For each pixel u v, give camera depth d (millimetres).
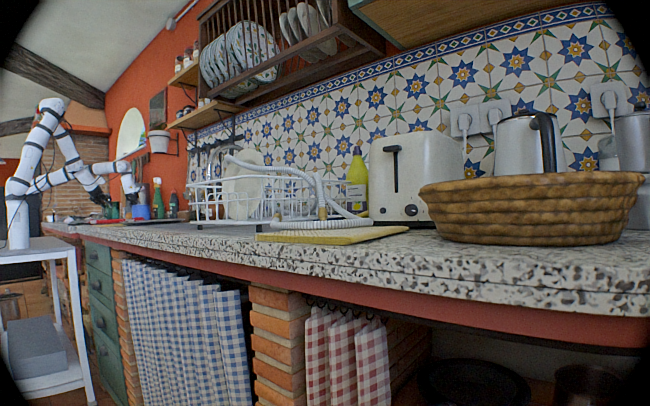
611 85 583
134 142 3079
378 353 387
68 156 1441
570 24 647
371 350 381
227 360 608
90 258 1257
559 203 278
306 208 1230
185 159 1941
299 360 484
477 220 331
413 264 291
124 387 1131
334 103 1134
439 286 276
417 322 363
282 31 952
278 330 485
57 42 2110
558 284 214
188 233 692
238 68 1146
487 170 806
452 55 848
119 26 2074
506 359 781
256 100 1423
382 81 1001
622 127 388
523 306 231
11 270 2492
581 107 653
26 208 1202
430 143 569
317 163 1200
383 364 391
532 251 279
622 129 389
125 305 1066
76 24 1938
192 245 579
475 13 739
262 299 509
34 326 1554
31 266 2669
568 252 261
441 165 575
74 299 1240
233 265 511
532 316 235
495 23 766
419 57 914
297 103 1261
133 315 1031
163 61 2164
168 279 792
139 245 782
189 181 1896
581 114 654
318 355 434
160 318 845
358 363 371
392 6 721
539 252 272
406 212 573
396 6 721
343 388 406
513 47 742
